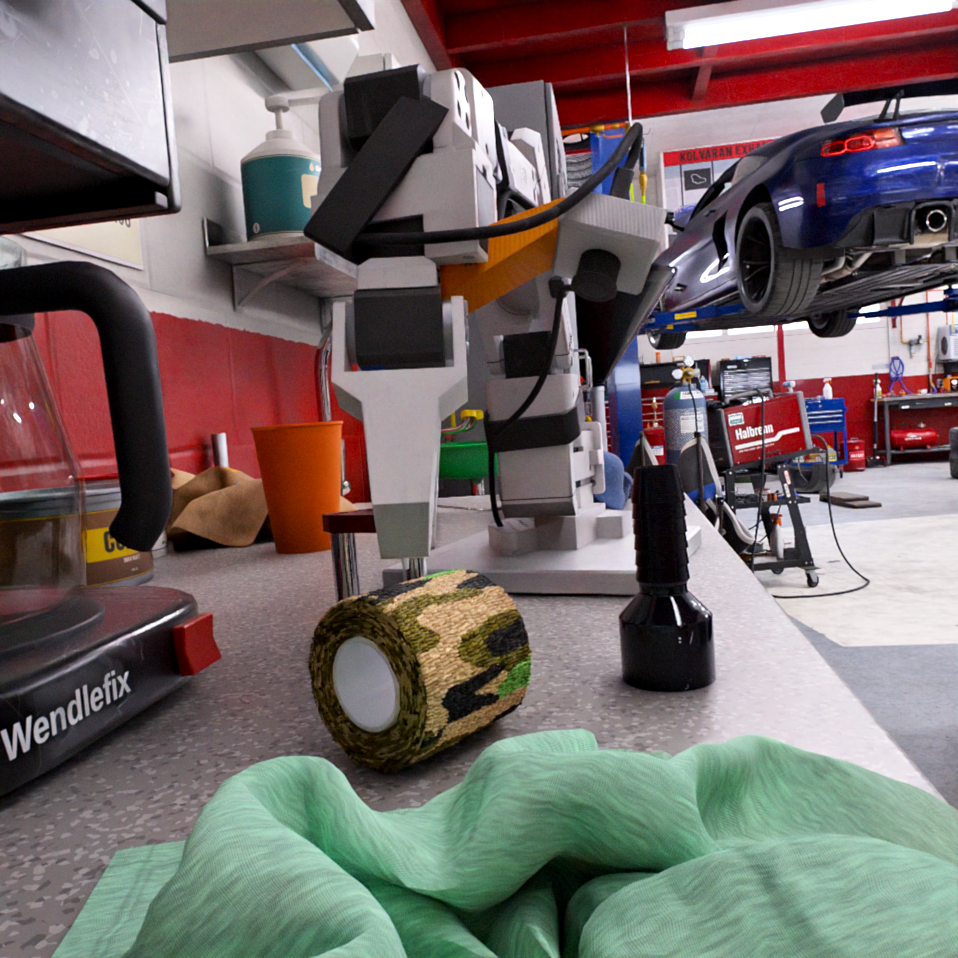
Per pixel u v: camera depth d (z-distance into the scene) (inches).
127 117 13.31
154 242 41.15
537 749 6.63
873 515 270.37
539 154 17.63
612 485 33.32
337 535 15.52
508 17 112.00
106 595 14.76
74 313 34.63
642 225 11.58
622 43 125.60
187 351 43.68
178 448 42.17
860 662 124.78
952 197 172.26
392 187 11.33
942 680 114.57
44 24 11.43
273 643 16.41
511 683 10.52
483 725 10.47
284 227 47.39
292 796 6.39
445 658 9.62
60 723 10.26
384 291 10.87
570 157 265.39
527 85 78.86
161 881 7.71
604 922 5.14
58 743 10.21
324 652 10.38
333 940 4.56
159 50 14.62
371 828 5.88
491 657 10.20
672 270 123.20
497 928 6.03
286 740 11.16
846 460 393.16
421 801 9.06
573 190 11.76
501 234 11.14
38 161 12.71
